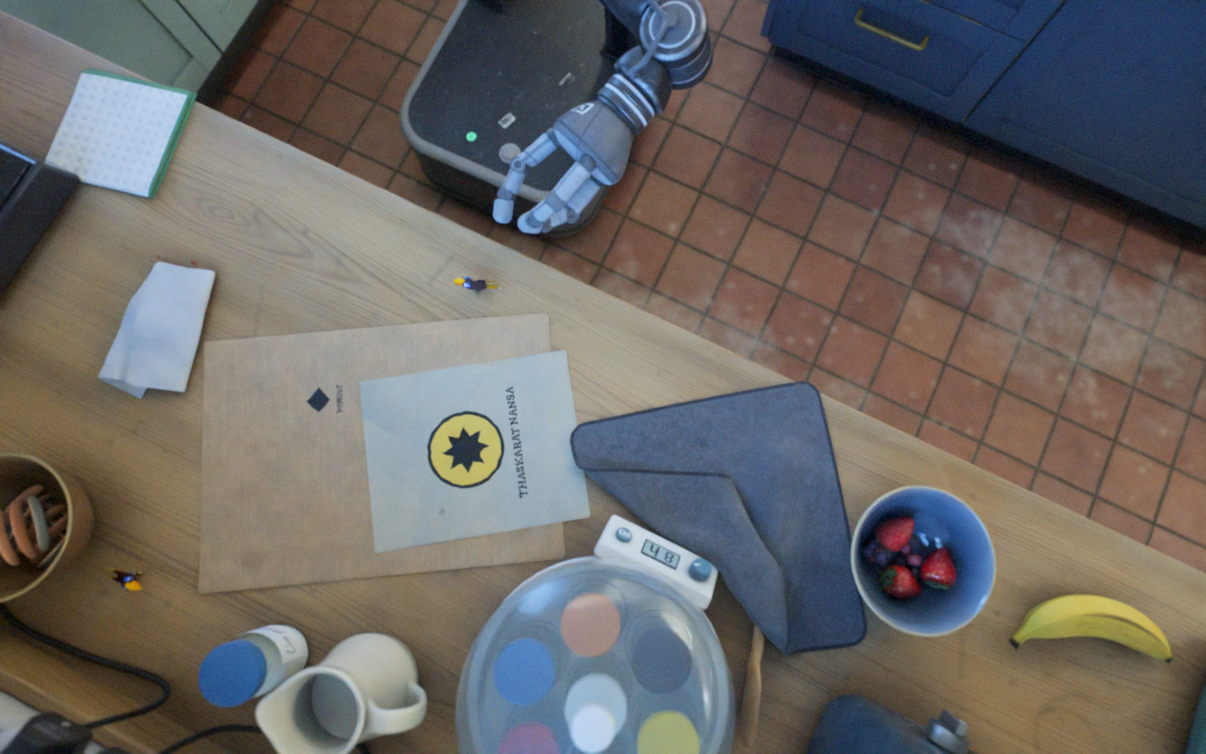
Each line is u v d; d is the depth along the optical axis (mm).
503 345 737
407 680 636
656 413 724
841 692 677
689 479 709
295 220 762
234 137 780
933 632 620
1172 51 1260
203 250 754
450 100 1506
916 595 668
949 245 1726
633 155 1762
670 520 696
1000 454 1630
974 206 1747
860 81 1765
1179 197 1557
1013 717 675
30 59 795
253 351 732
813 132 1780
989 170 1766
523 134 1493
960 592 653
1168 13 1201
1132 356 1678
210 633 680
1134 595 698
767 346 1672
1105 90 1397
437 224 763
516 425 720
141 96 779
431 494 706
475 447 715
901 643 686
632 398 729
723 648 683
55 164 749
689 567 653
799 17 1574
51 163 740
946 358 1672
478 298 748
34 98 786
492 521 701
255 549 695
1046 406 1652
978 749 669
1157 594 698
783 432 720
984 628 690
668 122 1780
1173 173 1510
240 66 1796
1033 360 1673
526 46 1533
